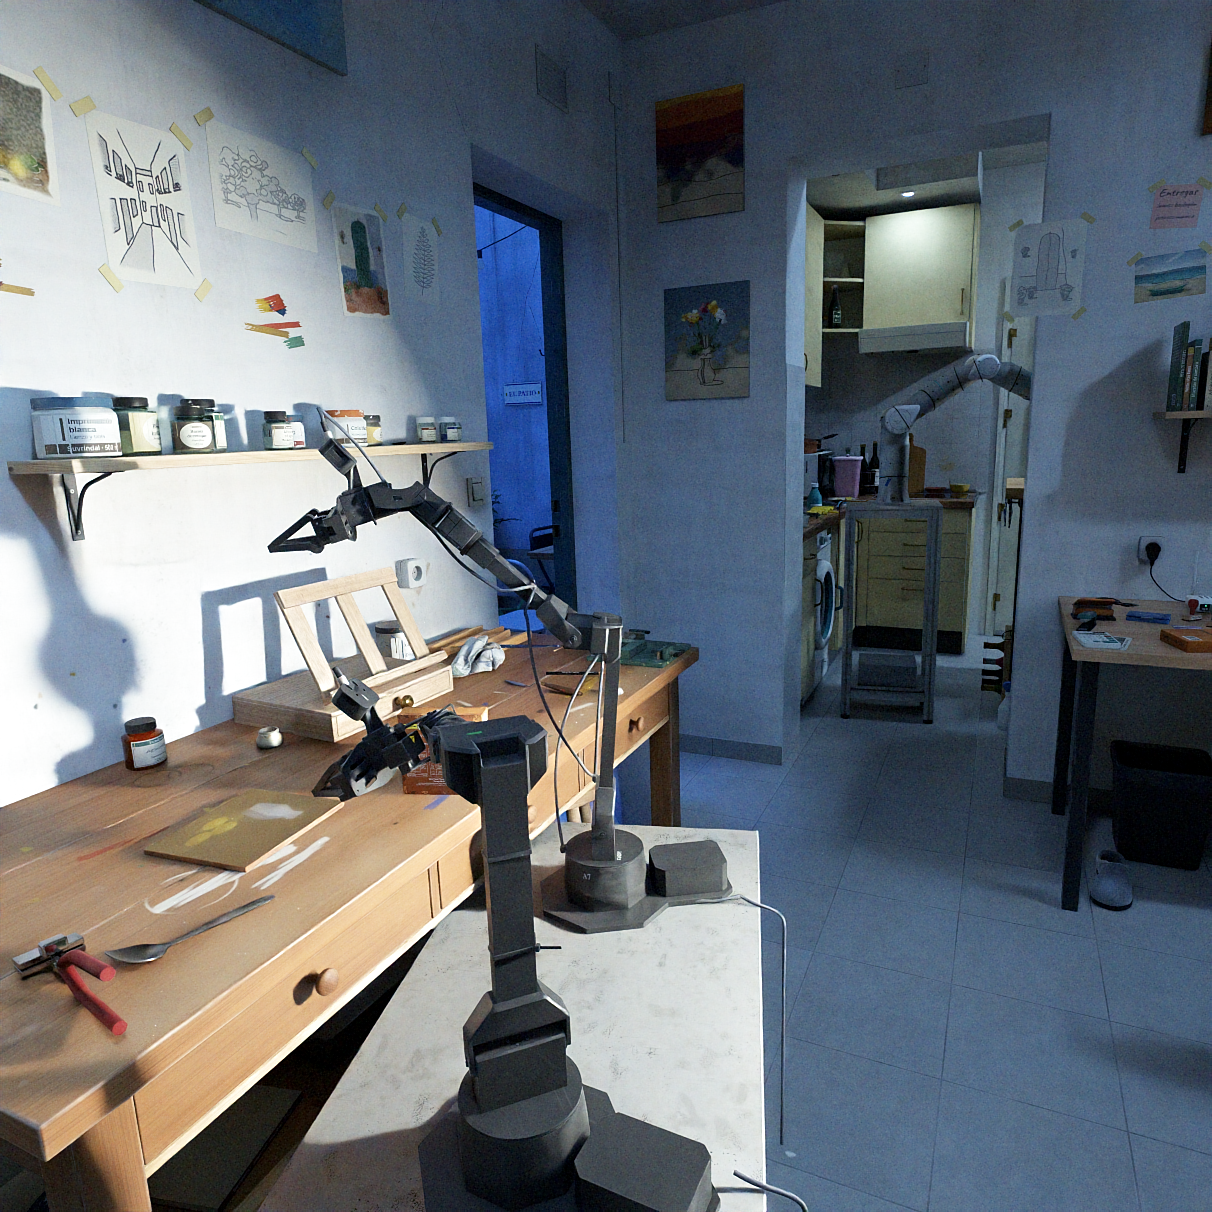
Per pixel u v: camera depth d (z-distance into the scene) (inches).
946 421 201.22
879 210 192.15
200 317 60.87
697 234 121.17
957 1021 74.15
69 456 48.41
